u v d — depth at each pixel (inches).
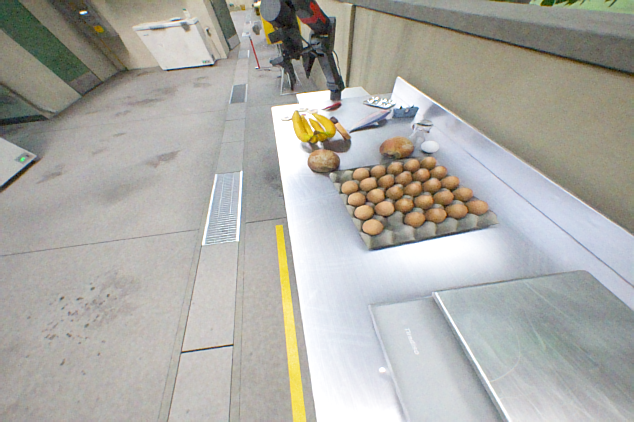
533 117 18.75
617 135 14.19
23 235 60.91
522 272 15.04
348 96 43.96
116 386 35.85
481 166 22.87
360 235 18.12
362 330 13.37
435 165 21.60
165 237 56.58
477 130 22.75
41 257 55.18
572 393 8.30
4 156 78.28
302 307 14.55
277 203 61.98
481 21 20.82
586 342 9.33
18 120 117.41
